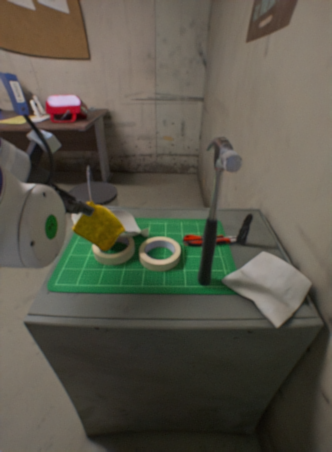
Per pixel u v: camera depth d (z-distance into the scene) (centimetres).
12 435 88.9
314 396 53.7
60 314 47.4
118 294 52.1
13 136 240.4
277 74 73.5
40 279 146.1
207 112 218.8
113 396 67.4
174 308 49.5
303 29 61.1
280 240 72.5
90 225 56.4
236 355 52.7
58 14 202.4
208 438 85.3
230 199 132.2
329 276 48.7
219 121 165.0
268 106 81.5
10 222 21.8
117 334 47.2
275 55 74.9
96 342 49.1
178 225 73.9
